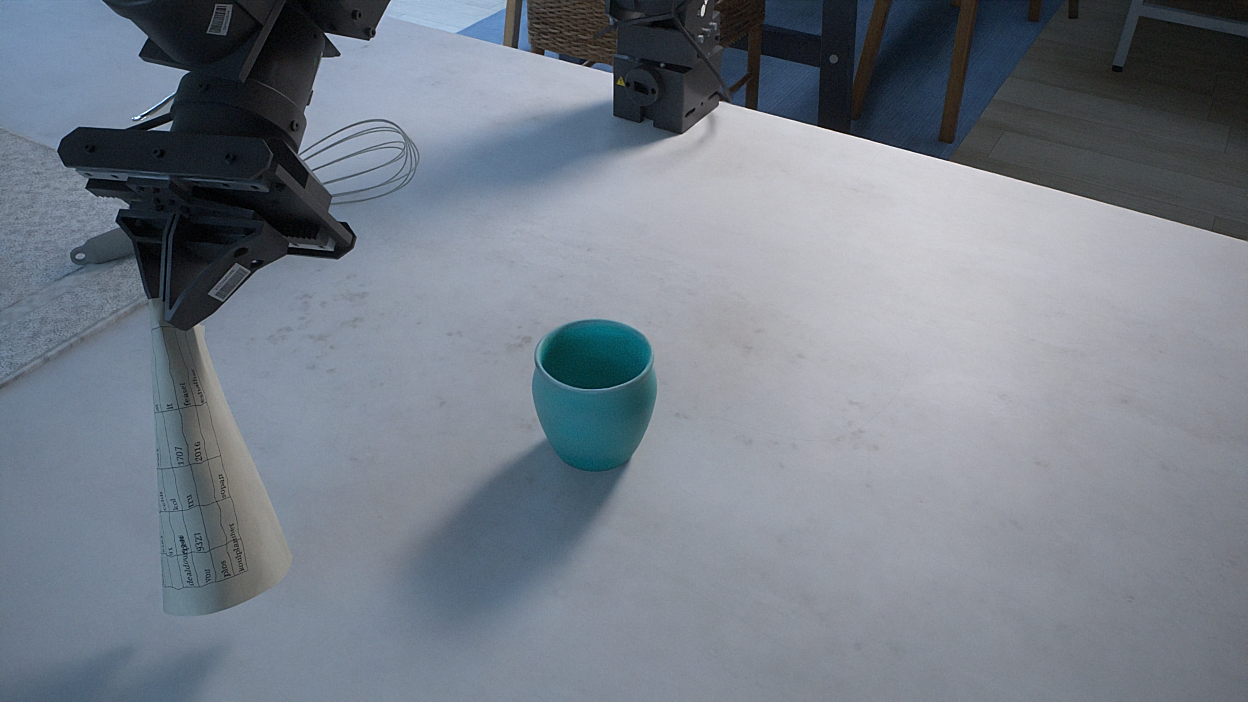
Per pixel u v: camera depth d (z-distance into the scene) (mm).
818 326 797
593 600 588
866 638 568
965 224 920
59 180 966
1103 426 708
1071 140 2799
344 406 719
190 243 479
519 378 745
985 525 635
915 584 598
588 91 1140
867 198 956
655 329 793
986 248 889
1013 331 794
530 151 1025
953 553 617
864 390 737
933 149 2736
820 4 3610
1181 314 814
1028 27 3458
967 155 2721
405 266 859
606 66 3157
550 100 1120
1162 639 568
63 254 864
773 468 674
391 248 881
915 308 817
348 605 583
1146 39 3403
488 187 967
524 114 1092
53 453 679
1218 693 540
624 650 561
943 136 2764
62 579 595
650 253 878
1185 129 2863
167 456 481
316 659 555
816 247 888
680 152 1025
